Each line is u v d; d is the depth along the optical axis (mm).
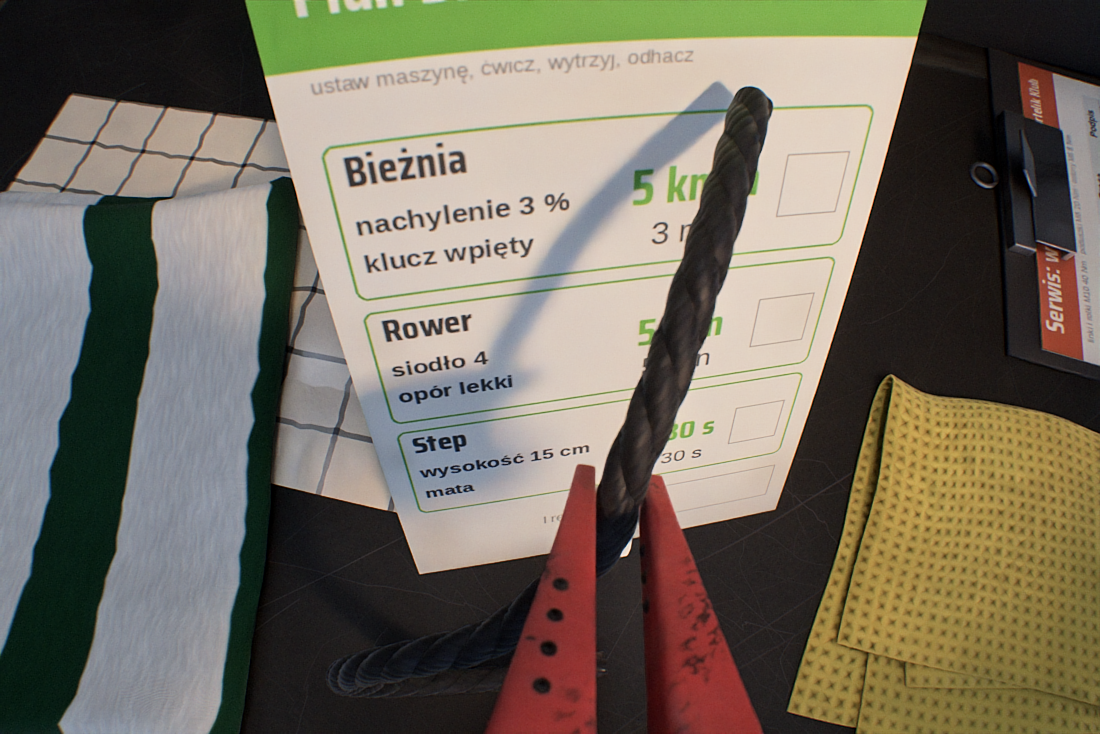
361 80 126
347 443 266
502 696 83
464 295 167
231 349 259
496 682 227
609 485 121
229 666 218
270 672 232
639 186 156
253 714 225
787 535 265
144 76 332
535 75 133
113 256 273
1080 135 359
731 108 131
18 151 310
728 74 141
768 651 247
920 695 239
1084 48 368
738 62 139
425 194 146
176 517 238
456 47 126
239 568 233
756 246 175
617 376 197
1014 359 302
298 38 118
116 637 218
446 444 202
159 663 213
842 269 187
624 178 154
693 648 94
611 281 173
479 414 196
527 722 79
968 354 301
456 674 224
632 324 185
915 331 304
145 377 259
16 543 234
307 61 121
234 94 330
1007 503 269
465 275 163
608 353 190
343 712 229
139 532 236
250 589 232
